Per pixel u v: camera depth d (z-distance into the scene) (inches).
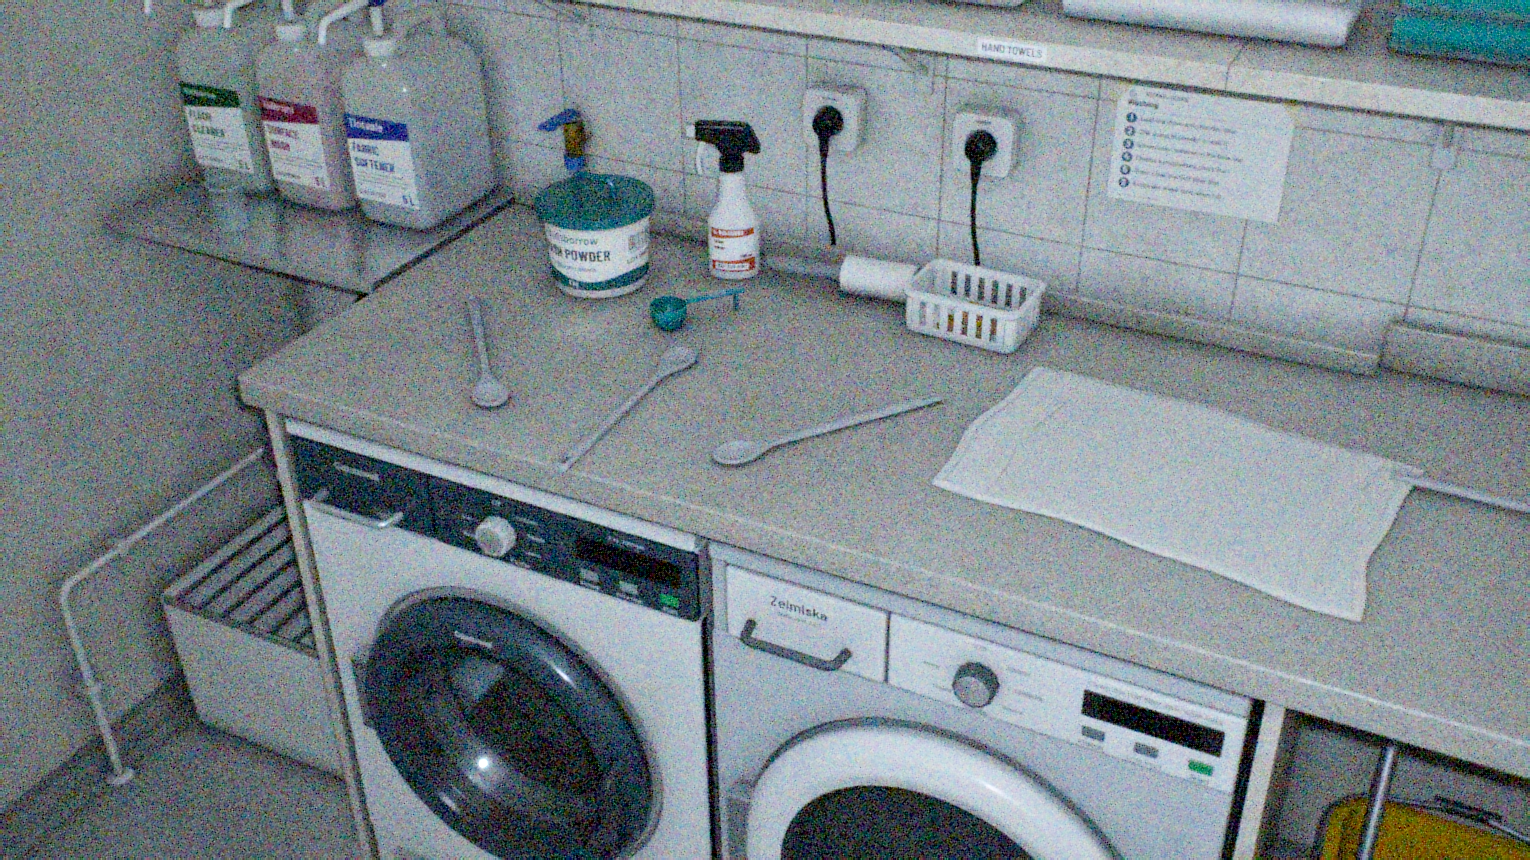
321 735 98.47
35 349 88.01
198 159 92.54
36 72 83.96
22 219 85.26
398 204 86.84
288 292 105.73
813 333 76.35
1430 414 68.97
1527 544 60.48
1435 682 53.59
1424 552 60.08
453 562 74.79
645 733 75.03
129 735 101.72
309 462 75.88
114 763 99.72
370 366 73.94
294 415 72.62
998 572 59.23
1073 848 62.89
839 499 63.67
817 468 65.72
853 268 78.73
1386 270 70.99
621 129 87.05
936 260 78.02
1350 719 53.68
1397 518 62.07
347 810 97.77
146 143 91.76
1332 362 72.32
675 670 71.13
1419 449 66.48
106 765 100.49
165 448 98.77
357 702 84.77
